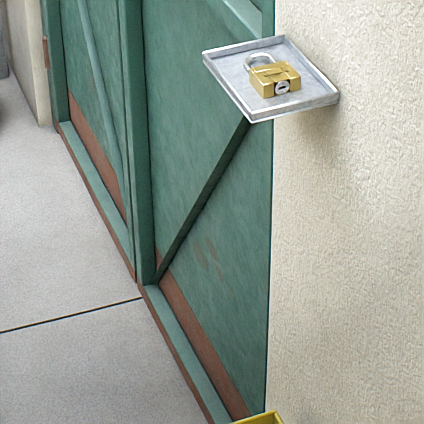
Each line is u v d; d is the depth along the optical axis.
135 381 2.286
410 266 1.067
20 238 2.740
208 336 2.127
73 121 3.031
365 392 1.232
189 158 2.010
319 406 1.390
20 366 2.341
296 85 1.174
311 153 1.265
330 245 1.260
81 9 2.574
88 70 2.707
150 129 2.241
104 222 2.713
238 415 2.027
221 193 1.865
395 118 1.044
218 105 1.788
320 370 1.364
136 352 2.365
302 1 1.207
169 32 1.974
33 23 3.028
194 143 1.961
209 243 1.993
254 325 1.828
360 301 1.203
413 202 1.038
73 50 2.836
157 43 2.064
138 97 2.209
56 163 3.021
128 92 2.205
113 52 2.417
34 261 2.659
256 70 1.186
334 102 1.157
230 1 1.552
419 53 0.974
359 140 1.132
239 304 1.888
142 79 2.192
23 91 3.341
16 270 2.631
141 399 2.238
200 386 2.159
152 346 2.379
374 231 1.136
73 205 2.851
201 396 2.136
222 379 2.087
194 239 2.086
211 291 2.043
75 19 2.735
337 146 1.190
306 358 1.406
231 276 1.901
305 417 1.451
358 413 1.263
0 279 2.604
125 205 2.536
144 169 2.296
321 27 1.171
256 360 1.854
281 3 1.266
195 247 2.090
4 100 3.323
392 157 1.065
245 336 1.889
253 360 1.870
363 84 1.099
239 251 1.830
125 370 2.317
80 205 2.850
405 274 1.081
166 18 1.975
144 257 2.408
